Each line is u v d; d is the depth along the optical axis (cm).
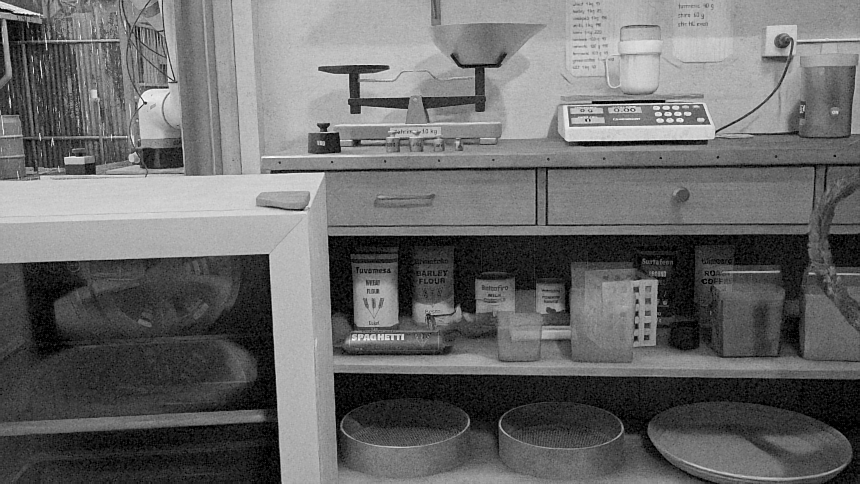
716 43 212.2
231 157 224.2
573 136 184.0
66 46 1157.9
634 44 194.9
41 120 1179.2
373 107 223.5
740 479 182.2
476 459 204.2
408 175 174.4
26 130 1183.8
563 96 200.7
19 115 1181.2
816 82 194.5
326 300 118.9
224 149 224.0
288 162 174.7
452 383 231.6
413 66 220.6
